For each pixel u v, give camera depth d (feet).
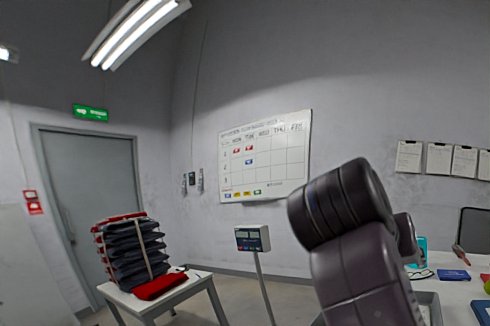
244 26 2.849
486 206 5.618
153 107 2.819
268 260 6.308
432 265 2.557
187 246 6.087
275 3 2.646
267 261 6.323
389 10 3.256
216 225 5.775
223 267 6.451
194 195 5.255
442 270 2.278
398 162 5.127
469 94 4.418
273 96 4.230
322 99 4.429
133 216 1.861
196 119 4.078
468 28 3.510
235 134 4.540
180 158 4.581
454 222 5.814
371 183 0.388
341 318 0.362
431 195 5.541
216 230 5.850
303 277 6.529
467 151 4.995
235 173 5.061
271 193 5.398
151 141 3.321
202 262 6.382
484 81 4.231
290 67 3.886
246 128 4.511
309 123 4.645
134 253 1.652
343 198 0.385
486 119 4.682
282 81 4.057
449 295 1.802
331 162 5.170
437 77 4.246
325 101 4.460
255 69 3.724
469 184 5.402
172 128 3.988
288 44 3.509
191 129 4.154
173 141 4.229
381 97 4.489
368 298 0.361
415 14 3.339
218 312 3.169
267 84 4.028
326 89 4.311
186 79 3.245
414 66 4.115
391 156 5.142
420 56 3.980
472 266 2.632
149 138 3.187
